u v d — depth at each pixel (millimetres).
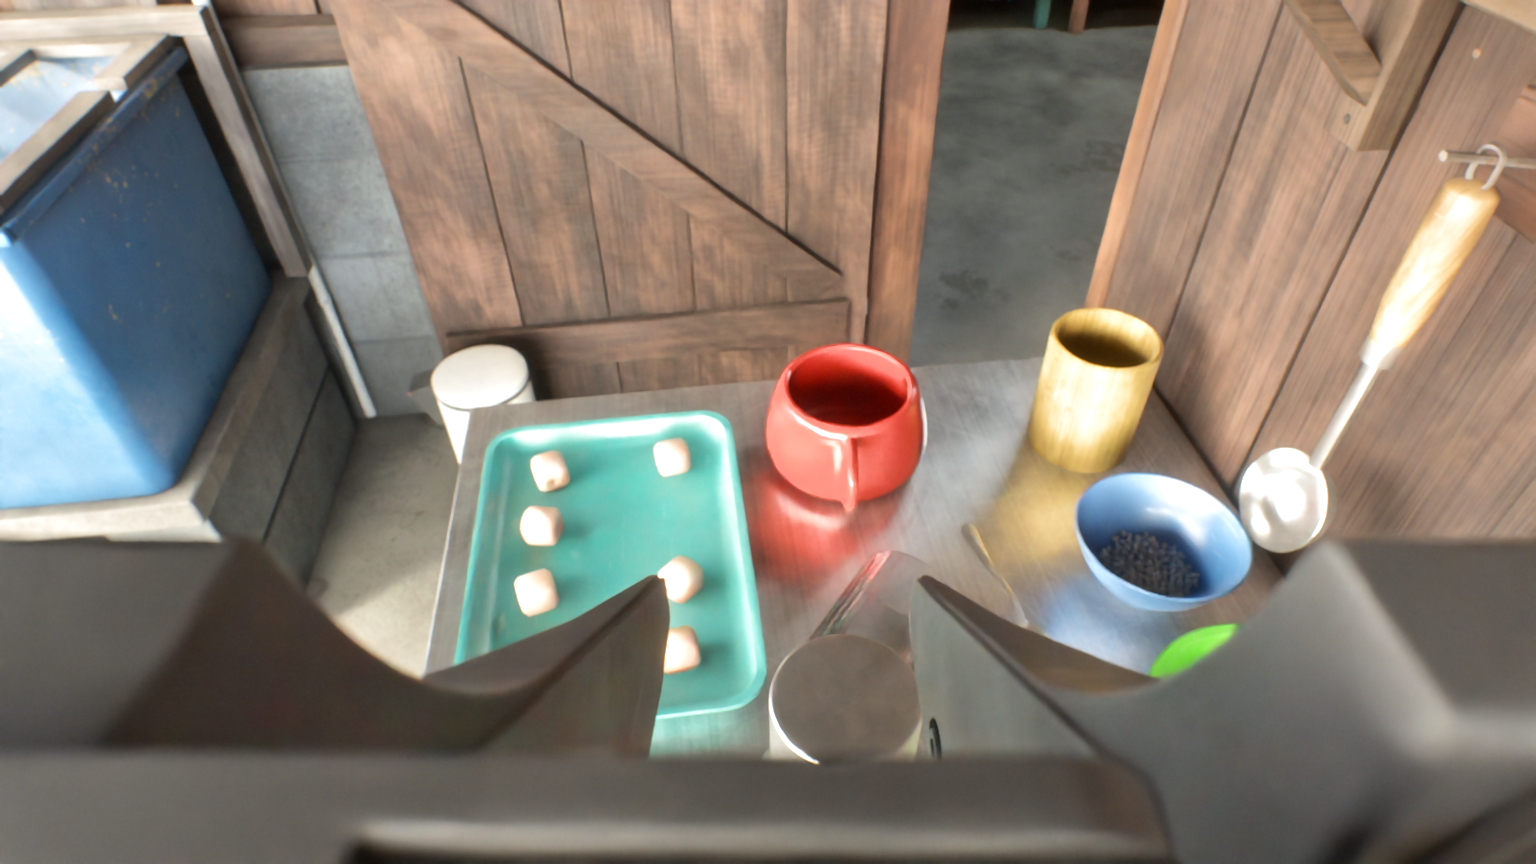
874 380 721
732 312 1854
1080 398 663
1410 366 512
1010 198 2730
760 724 547
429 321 1845
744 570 609
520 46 1457
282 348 1582
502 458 703
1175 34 704
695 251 1766
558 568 631
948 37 3751
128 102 1230
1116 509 640
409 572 1668
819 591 621
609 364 1914
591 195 1712
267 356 1522
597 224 1694
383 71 1455
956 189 2771
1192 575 610
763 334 1901
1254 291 644
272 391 1573
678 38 1494
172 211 1330
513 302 1777
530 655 98
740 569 616
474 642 574
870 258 1880
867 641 282
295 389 1665
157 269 1277
